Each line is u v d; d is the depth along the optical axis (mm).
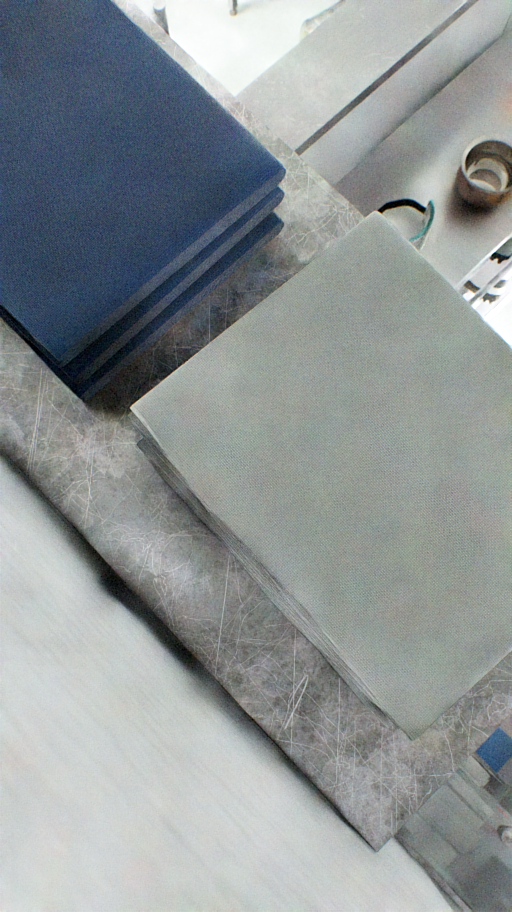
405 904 391
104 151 452
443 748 468
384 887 374
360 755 467
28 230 443
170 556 489
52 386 509
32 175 448
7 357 513
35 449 502
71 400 507
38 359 513
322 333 411
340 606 384
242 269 524
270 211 493
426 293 413
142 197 447
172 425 401
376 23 1128
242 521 392
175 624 481
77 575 342
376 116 1277
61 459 500
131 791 151
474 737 469
